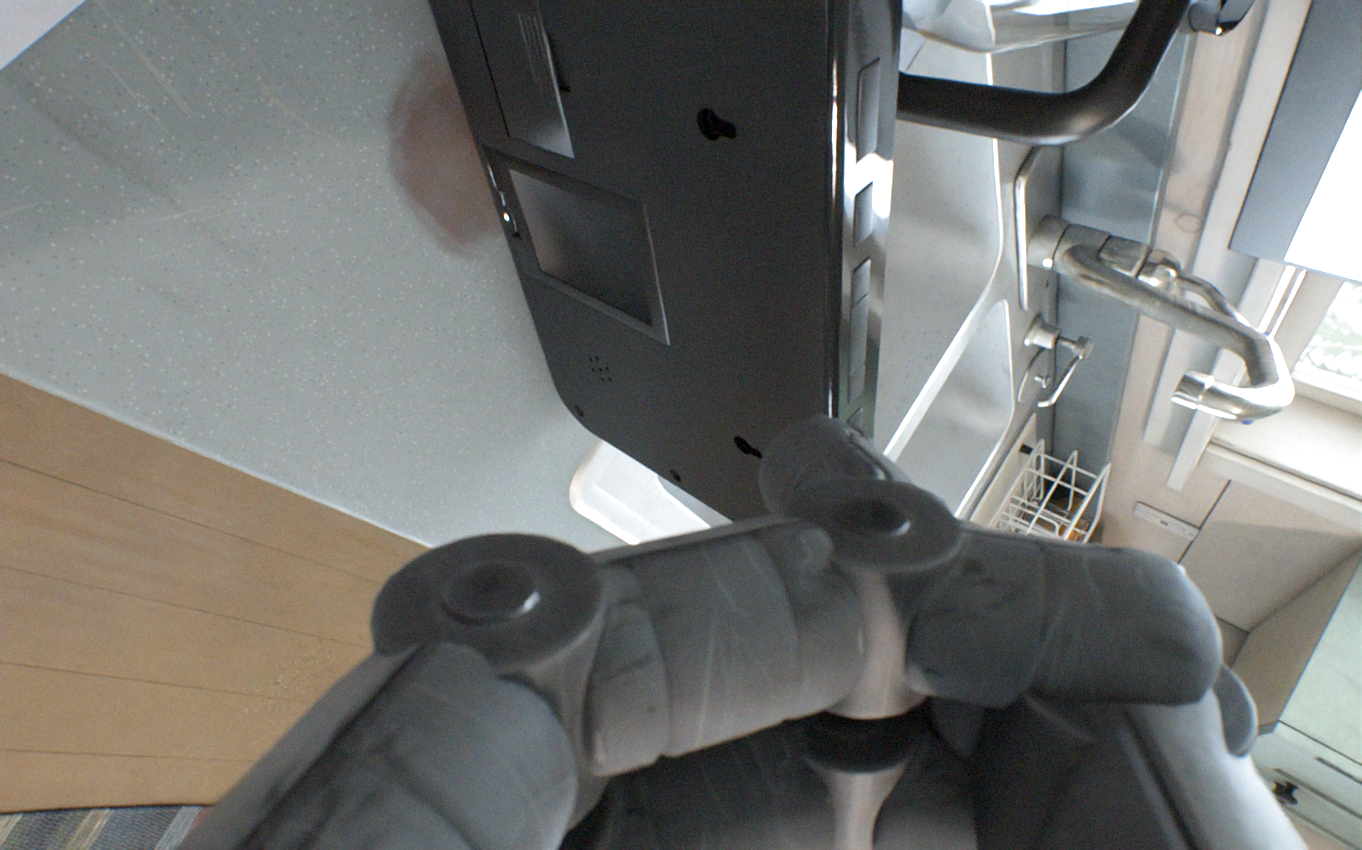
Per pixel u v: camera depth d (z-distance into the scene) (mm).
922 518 70
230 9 214
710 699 59
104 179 209
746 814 71
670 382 292
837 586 63
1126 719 60
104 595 1171
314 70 237
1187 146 725
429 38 260
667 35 189
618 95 215
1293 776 1295
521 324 344
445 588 58
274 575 1383
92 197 209
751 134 190
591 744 57
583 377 342
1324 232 282
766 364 243
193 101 217
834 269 200
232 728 1453
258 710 1481
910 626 66
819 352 222
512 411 362
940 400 1173
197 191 227
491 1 228
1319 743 1066
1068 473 1544
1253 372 590
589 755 58
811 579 63
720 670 59
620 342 300
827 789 74
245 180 235
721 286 235
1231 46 617
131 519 1154
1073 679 62
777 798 72
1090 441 1355
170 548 1218
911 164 738
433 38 261
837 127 174
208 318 244
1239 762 58
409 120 266
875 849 77
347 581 1515
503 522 390
